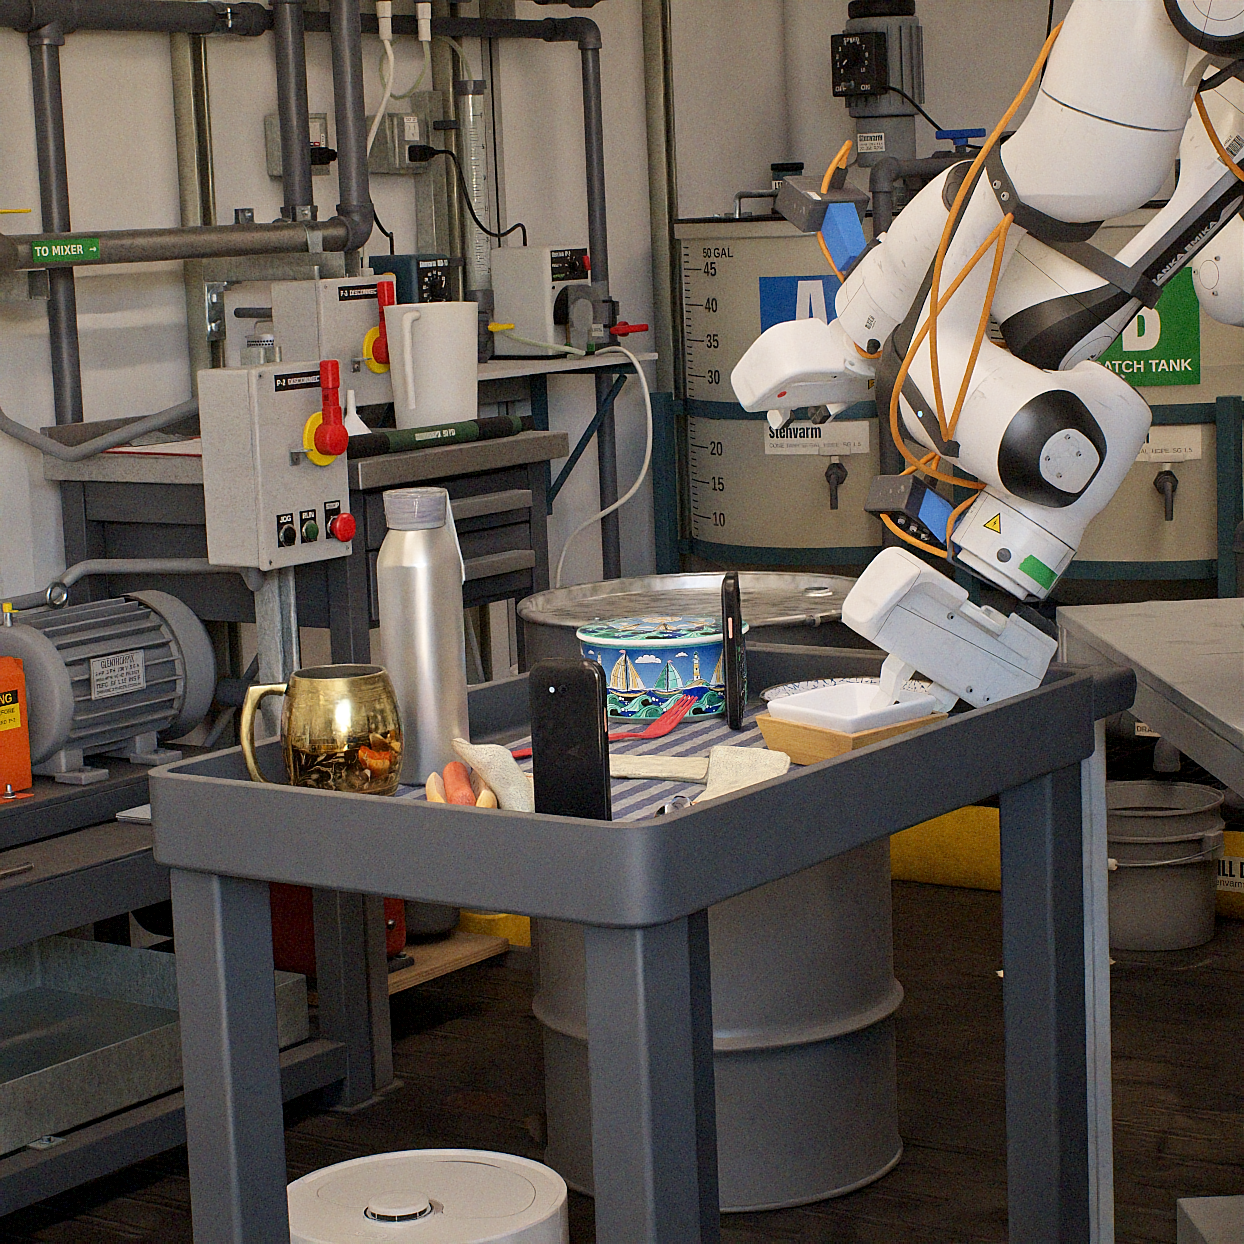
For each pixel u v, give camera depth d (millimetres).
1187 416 5026
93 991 4346
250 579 3921
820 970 3615
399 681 2268
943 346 2274
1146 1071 4124
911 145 5763
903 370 2202
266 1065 2206
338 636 4086
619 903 1919
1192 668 2549
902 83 5711
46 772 3942
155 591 4136
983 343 2279
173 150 4726
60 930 3623
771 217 5383
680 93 5876
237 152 4847
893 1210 3608
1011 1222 2478
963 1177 3717
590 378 5678
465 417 4379
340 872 2057
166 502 4250
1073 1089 2460
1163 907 4741
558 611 3796
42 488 4532
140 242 4311
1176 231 2410
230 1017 2171
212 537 3903
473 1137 3956
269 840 2093
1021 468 2219
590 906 1932
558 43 5541
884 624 2279
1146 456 5051
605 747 2037
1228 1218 2822
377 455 4096
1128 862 4725
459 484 4249
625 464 5786
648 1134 1952
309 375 3902
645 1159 1955
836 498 5334
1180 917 4750
